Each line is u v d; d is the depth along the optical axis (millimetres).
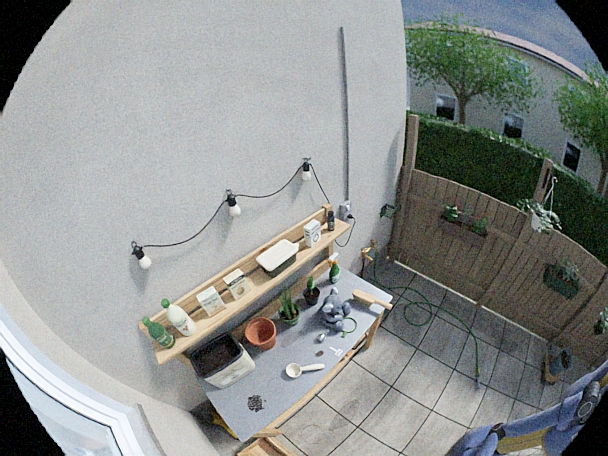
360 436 1035
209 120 580
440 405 1097
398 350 1617
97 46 160
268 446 983
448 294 2010
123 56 257
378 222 1935
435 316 1828
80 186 326
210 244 774
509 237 1282
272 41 575
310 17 603
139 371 627
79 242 362
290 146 877
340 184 1257
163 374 749
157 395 733
